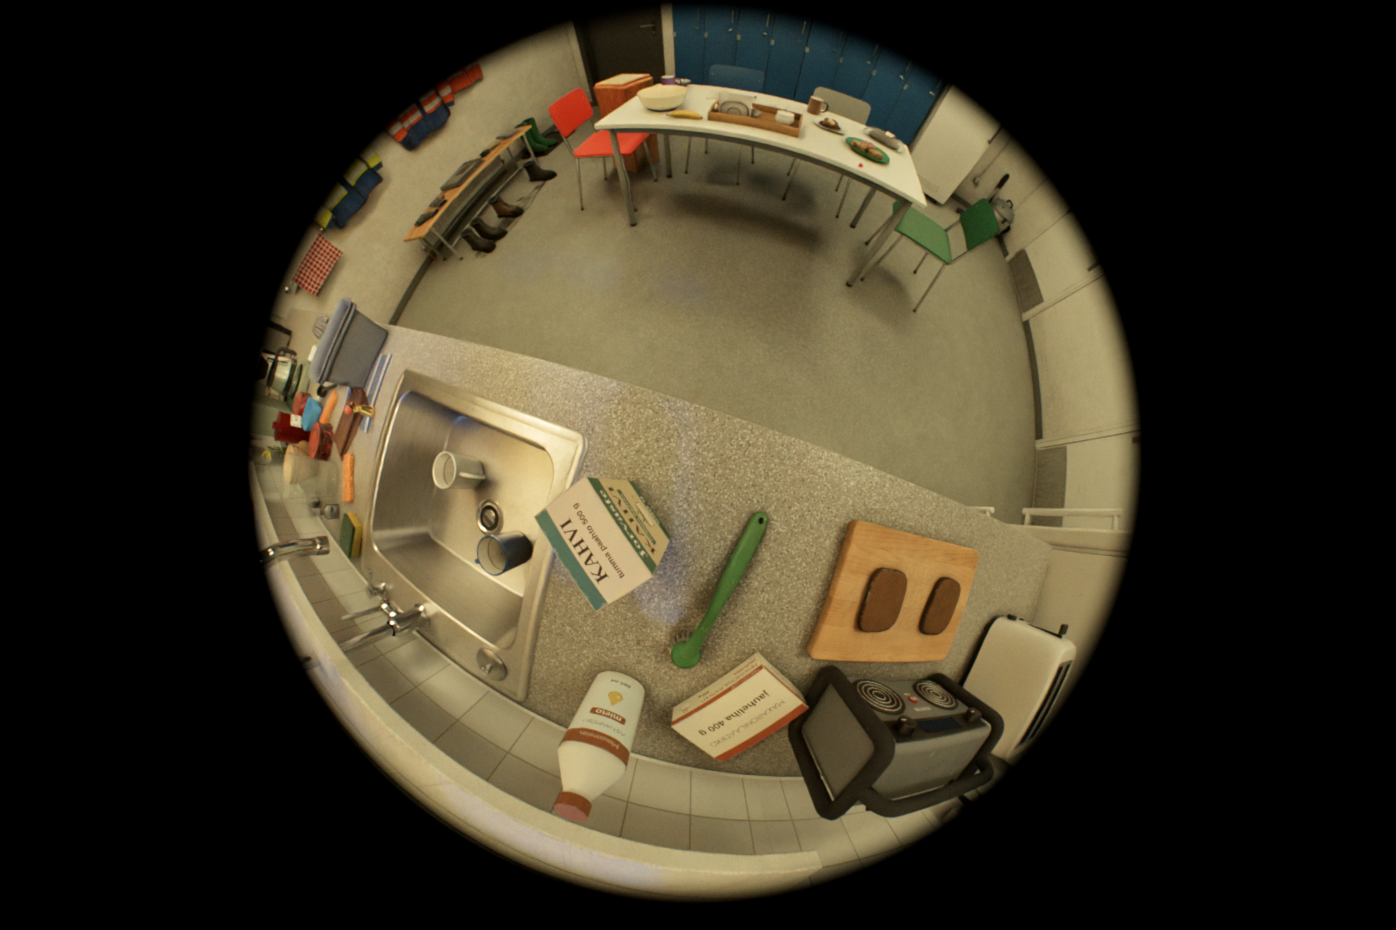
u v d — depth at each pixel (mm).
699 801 241
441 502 539
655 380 1341
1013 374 1375
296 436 334
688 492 376
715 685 330
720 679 337
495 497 541
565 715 327
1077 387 901
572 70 1259
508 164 1484
